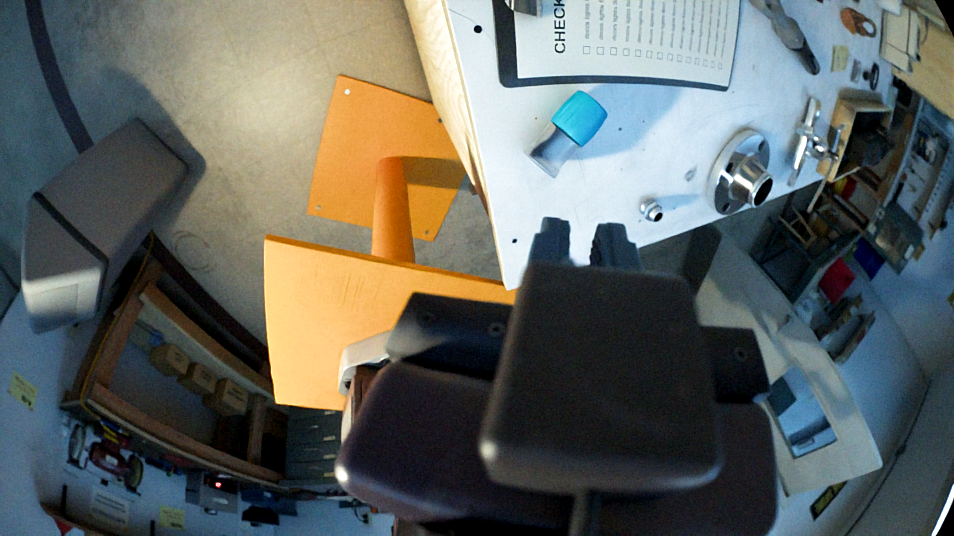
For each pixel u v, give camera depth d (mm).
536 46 219
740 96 273
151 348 1212
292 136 1000
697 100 275
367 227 1365
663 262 2065
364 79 931
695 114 289
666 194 372
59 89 369
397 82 966
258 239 1259
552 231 107
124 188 602
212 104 808
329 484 1330
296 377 538
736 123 303
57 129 467
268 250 335
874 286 1477
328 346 487
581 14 201
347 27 788
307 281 382
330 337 471
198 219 1094
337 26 777
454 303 78
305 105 936
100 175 508
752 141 305
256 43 726
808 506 833
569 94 259
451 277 433
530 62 229
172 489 1012
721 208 389
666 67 241
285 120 950
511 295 489
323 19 746
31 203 242
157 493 889
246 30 680
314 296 403
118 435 640
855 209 1628
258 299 1505
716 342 57
